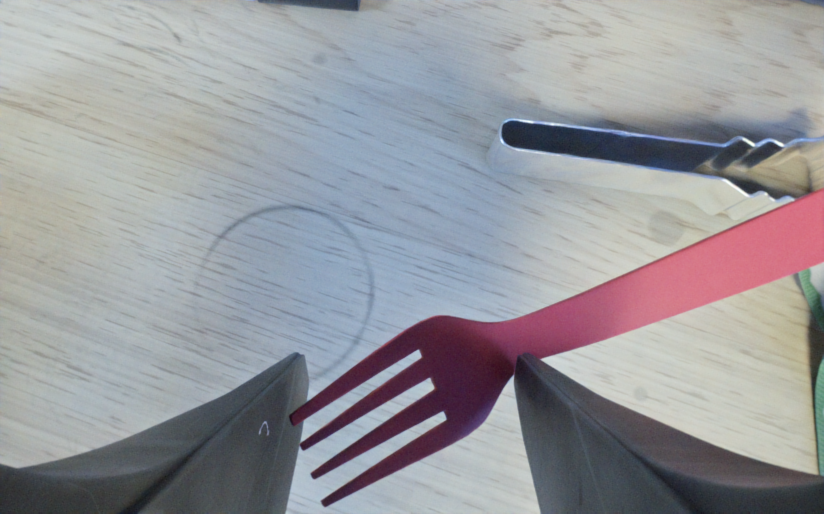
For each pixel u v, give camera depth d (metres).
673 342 0.210
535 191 0.229
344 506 0.191
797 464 0.196
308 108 0.241
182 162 0.233
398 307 0.214
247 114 0.240
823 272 0.205
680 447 0.073
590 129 0.210
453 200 0.228
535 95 0.244
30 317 0.212
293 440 0.124
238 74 0.246
